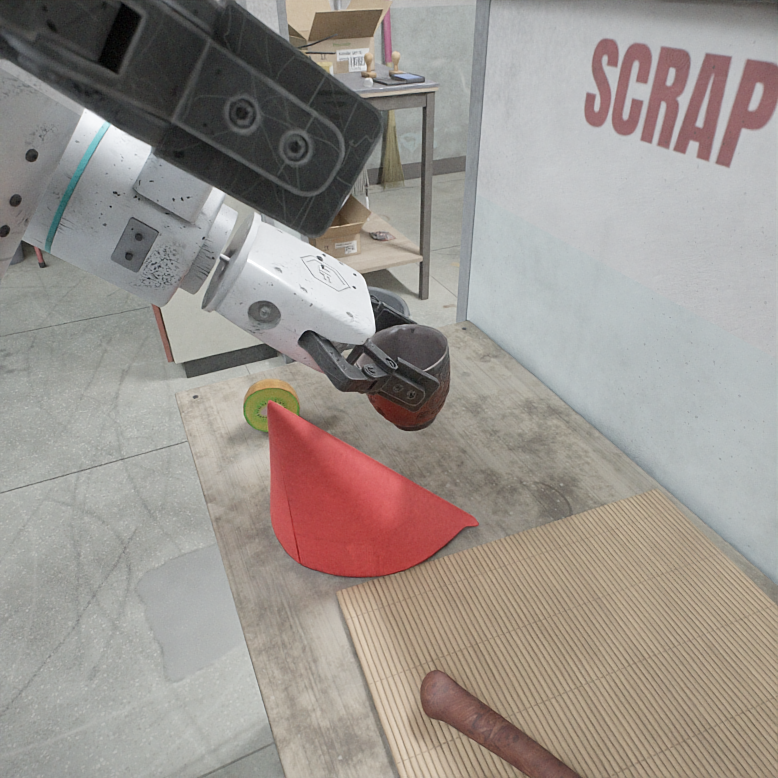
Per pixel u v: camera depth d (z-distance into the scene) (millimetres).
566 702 378
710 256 439
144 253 345
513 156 620
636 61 454
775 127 373
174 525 1482
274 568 467
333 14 1959
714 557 468
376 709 379
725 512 487
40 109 245
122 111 103
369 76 2038
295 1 2298
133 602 1306
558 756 353
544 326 647
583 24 491
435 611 431
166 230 342
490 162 660
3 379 2000
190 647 1220
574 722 368
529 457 569
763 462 443
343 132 129
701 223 439
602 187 518
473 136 674
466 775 345
